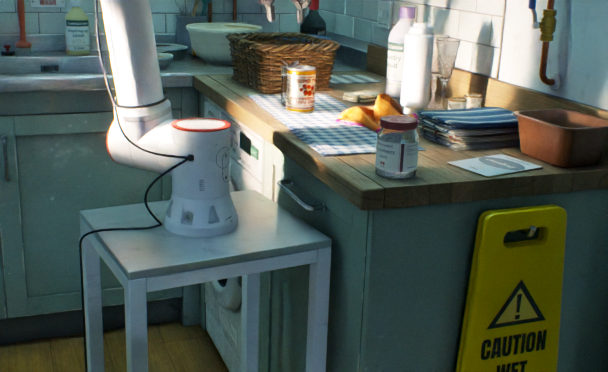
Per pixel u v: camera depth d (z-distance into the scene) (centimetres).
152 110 156.1
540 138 156.9
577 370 168.4
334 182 146.9
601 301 165.3
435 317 150.7
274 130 177.9
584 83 173.1
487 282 147.0
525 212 145.9
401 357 150.4
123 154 160.6
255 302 190.8
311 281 158.4
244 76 233.0
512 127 170.1
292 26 322.6
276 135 176.5
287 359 192.5
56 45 291.3
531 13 188.5
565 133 150.6
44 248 252.4
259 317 209.6
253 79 227.4
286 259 151.8
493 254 145.8
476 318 148.3
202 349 261.7
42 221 249.7
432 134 173.4
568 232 156.7
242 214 168.0
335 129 179.2
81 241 153.9
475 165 152.2
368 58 268.6
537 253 149.5
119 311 272.1
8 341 261.0
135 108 154.9
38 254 252.2
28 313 255.6
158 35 303.6
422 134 177.0
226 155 154.5
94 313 171.4
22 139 240.6
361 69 272.9
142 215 165.2
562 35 178.7
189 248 148.2
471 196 144.3
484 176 145.8
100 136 248.8
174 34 305.8
